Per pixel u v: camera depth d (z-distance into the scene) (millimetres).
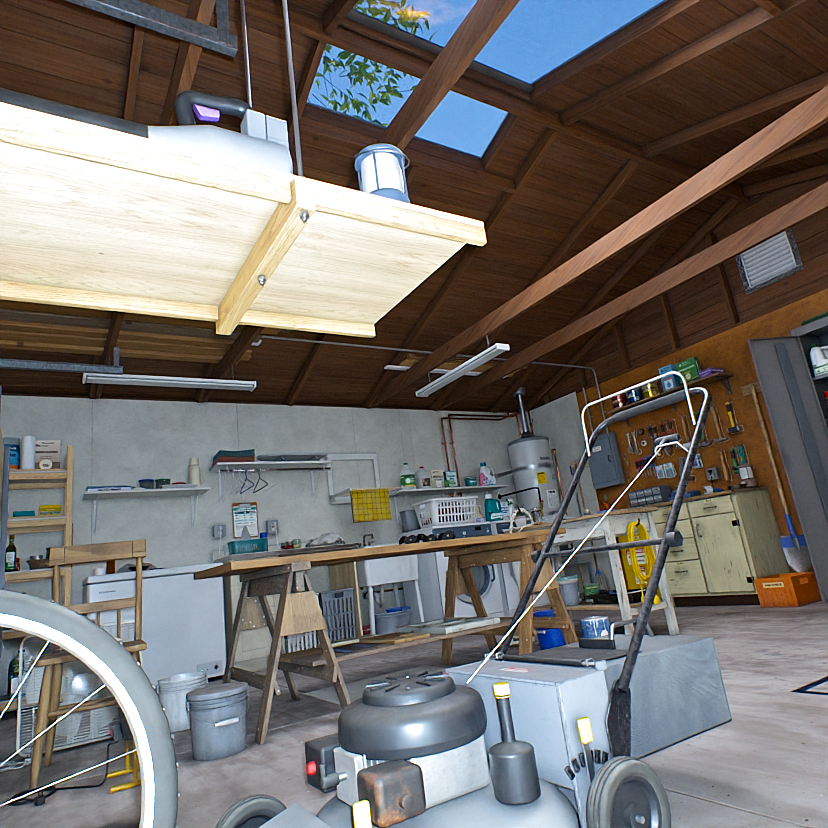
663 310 5949
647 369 6083
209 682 4376
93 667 928
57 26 2904
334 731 2475
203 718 2320
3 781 2373
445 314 5629
